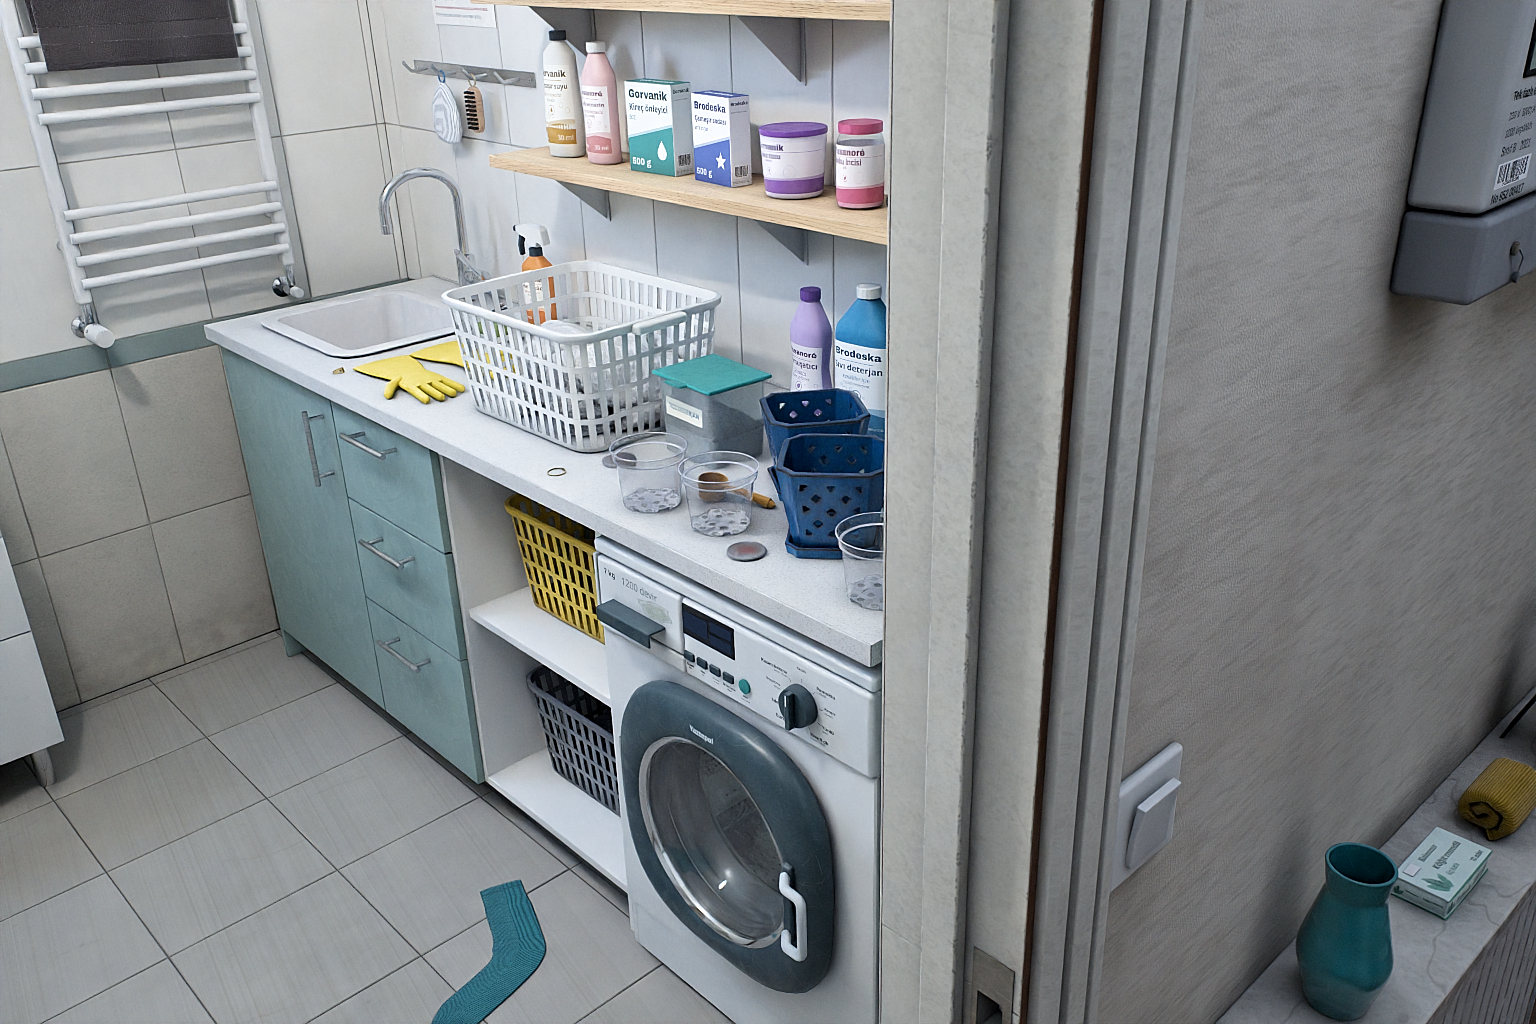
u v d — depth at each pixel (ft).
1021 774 2.565
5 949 7.997
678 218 8.399
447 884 8.379
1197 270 2.405
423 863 8.575
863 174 6.562
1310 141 2.564
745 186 7.346
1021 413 2.285
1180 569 2.723
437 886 8.365
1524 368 3.944
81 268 9.355
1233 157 2.375
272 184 10.073
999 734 2.576
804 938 5.871
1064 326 2.162
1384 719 4.007
